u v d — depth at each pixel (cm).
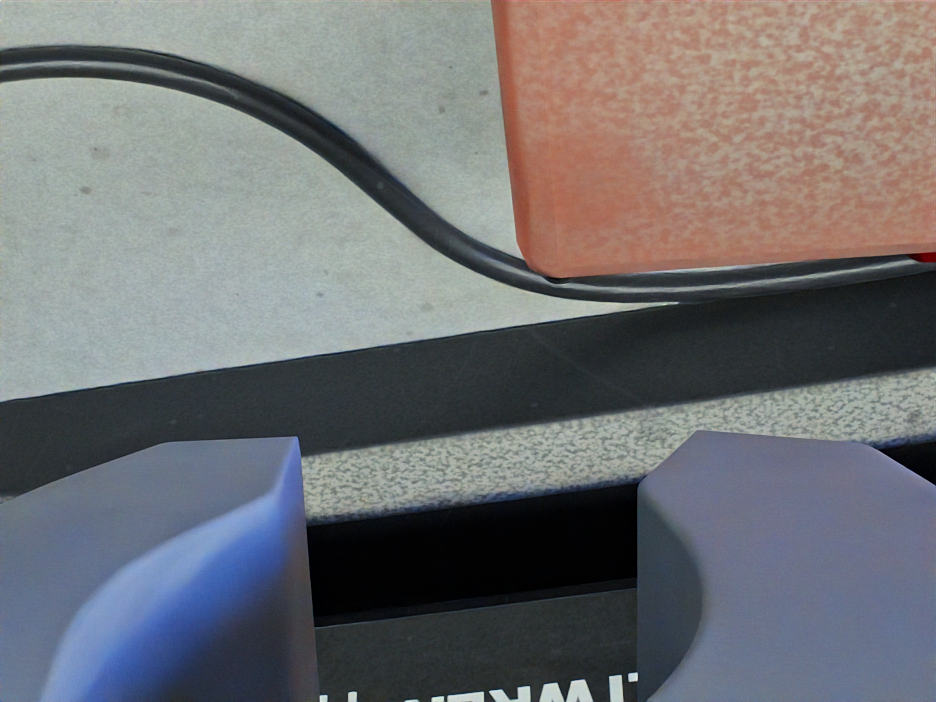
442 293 44.3
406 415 43.7
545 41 25.1
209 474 14.6
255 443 15.9
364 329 45.1
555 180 26.9
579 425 42.9
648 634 13.7
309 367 45.3
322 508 44.9
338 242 43.0
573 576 64.7
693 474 14.2
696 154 26.6
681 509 13.0
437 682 36.4
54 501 13.8
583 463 43.8
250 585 13.6
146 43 38.7
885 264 43.0
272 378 45.3
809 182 27.0
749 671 10.2
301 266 43.6
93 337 45.2
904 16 24.8
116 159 41.1
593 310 44.8
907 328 42.6
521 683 36.0
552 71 25.4
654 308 44.5
